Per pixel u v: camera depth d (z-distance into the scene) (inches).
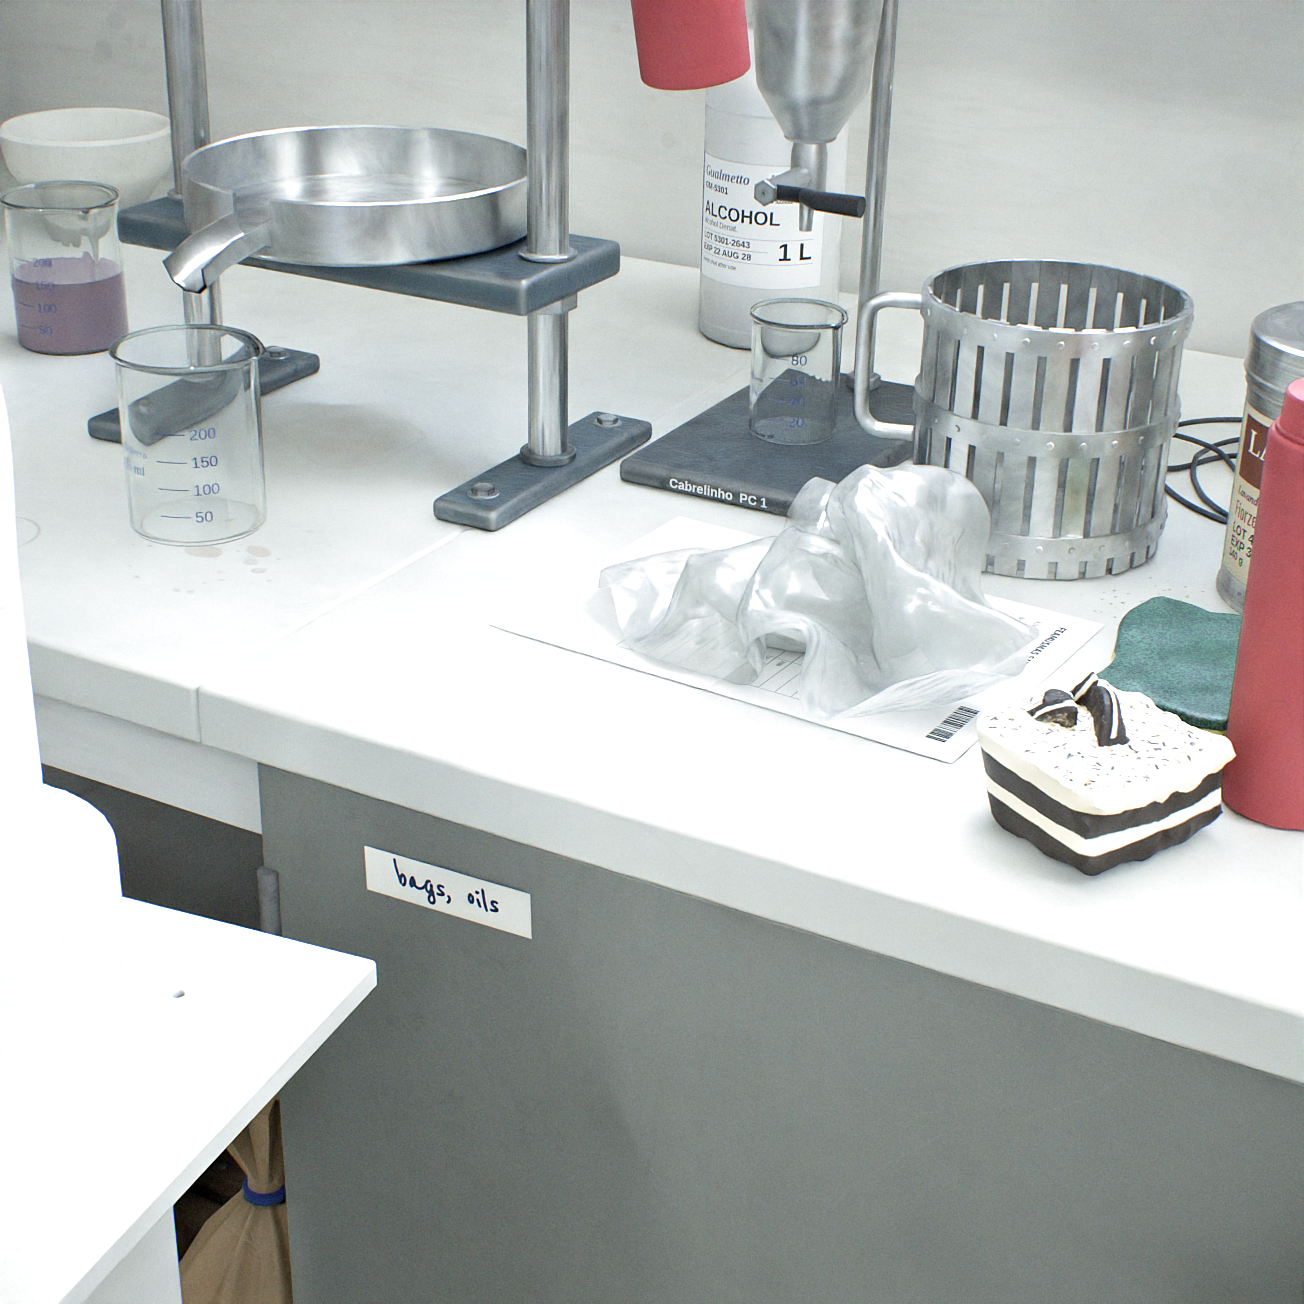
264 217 45.50
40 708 41.00
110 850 28.70
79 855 28.57
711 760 34.80
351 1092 39.40
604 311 57.79
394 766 35.26
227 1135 28.37
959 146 57.65
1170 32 53.86
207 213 43.60
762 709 36.50
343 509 44.39
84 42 71.05
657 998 34.85
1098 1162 31.78
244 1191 51.49
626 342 55.30
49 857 28.18
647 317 57.37
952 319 40.62
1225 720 34.31
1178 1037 29.84
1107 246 56.69
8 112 73.83
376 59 65.70
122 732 40.11
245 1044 29.78
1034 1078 31.78
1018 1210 32.85
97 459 46.75
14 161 61.73
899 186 58.91
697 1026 34.66
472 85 64.37
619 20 61.19
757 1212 35.53
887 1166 33.80
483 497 43.78
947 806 33.59
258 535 43.03
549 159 42.93
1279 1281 31.00
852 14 42.88
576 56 62.30
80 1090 28.24
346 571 41.47
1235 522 40.37
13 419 48.98
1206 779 32.25
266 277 60.12
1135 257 56.43
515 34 63.01
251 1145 50.41
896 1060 32.92
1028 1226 32.87
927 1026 32.39
